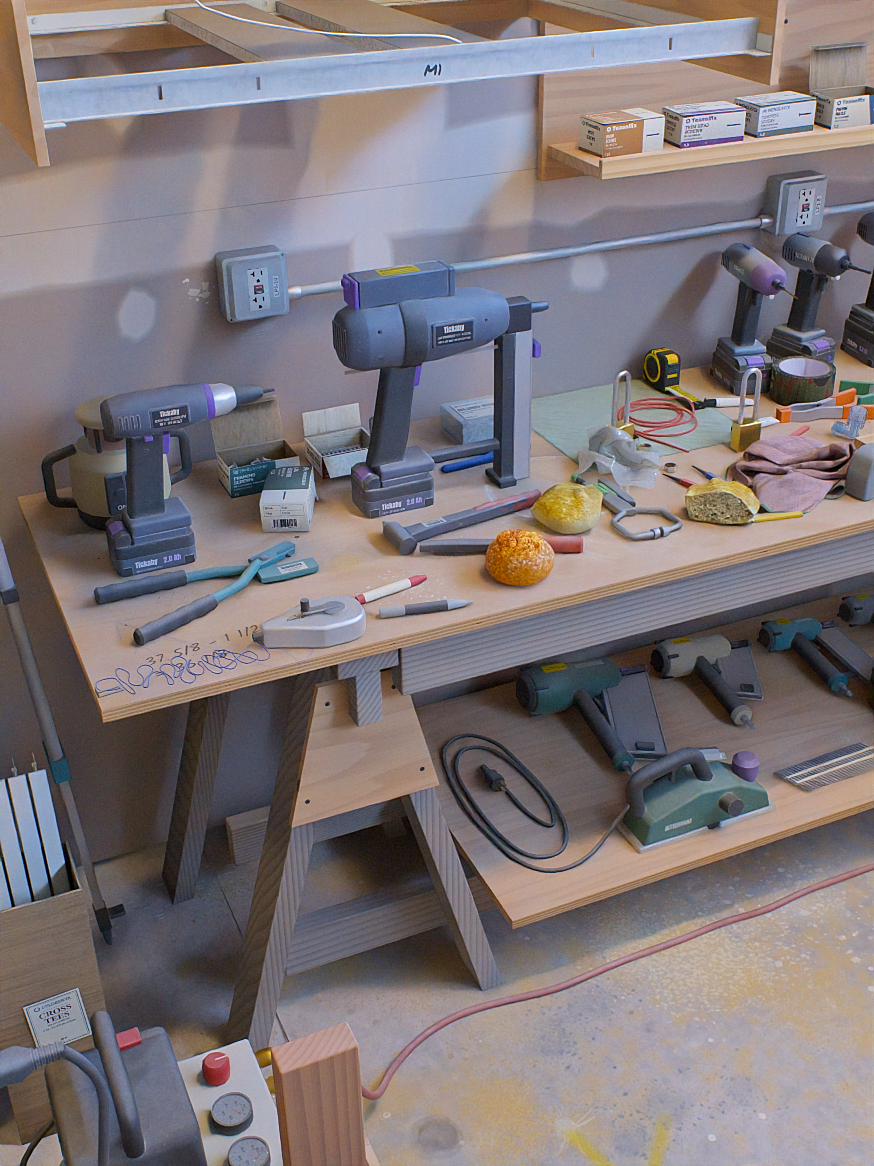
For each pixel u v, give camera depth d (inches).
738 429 90.63
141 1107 66.58
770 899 99.57
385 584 77.19
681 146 88.87
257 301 85.78
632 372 102.76
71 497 83.32
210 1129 71.15
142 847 104.65
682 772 94.58
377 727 77.47
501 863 92.38
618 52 62.58
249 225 85.60
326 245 88.30
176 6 76.66
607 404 98.71
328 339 91.41
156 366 87.42
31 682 83.20
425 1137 82.60
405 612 73.96
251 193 84.71
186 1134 65.62
